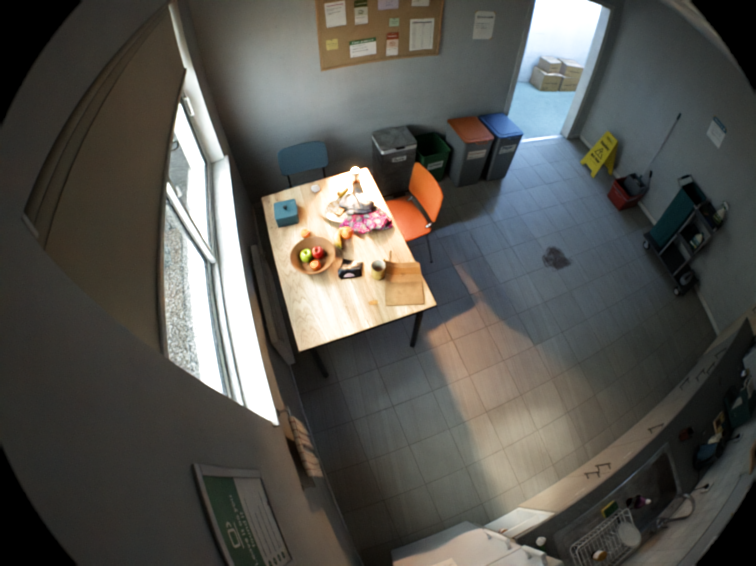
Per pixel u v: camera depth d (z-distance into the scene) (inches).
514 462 86.69
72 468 9.12
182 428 23.99
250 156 110.10
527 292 113.80
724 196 84.88
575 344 104.37
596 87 131.91
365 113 113.25
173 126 46.59
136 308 25.80
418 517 79.61
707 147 85.17
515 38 100.71
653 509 49.78
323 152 106.05
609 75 121.83
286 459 53.97
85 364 14.15
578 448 87.48
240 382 57.78
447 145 130.09
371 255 84.76
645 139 119.46
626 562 39.86
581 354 102.60
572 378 98.68
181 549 14.61
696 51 61.36
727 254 91.27
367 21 82.58
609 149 132.89
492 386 98.09
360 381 98.70
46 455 7.40
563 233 127.14
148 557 10.77
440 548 60.46
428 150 136.44
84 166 19.40
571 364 101.00
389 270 81.77
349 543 72.08
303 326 75.41
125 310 23.66
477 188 137.25
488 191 136.63
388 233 88.12
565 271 118.34
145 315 27.26
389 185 128.85
